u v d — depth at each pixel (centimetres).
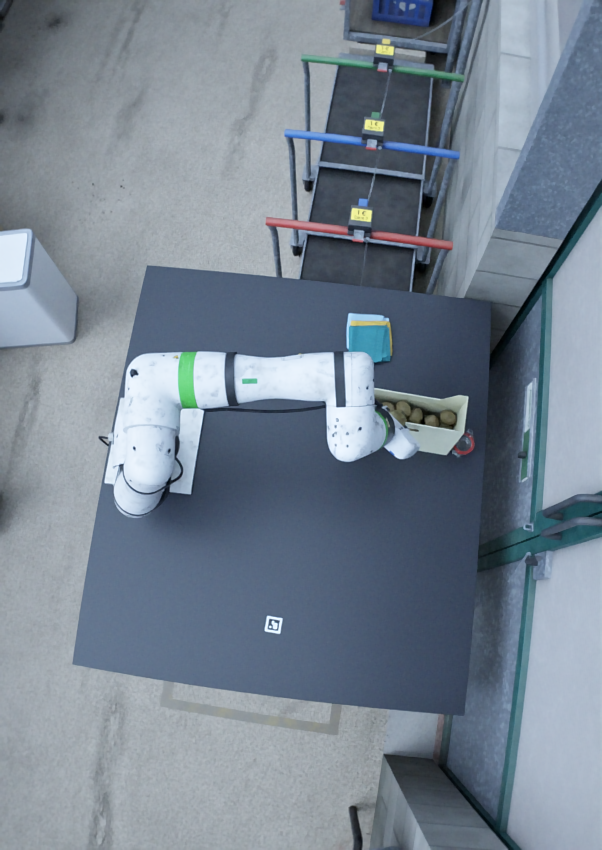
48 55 350.5
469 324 217.6
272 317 217.4
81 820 249.6
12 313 267.6
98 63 348.1
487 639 224.5
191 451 204.7
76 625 270.8
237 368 144.5
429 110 316.4
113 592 194.4
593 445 155.0
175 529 199.6
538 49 192.5
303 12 358.4
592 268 169.9
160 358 145.7
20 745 257.0
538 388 201.9
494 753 191.0
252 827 250.7
